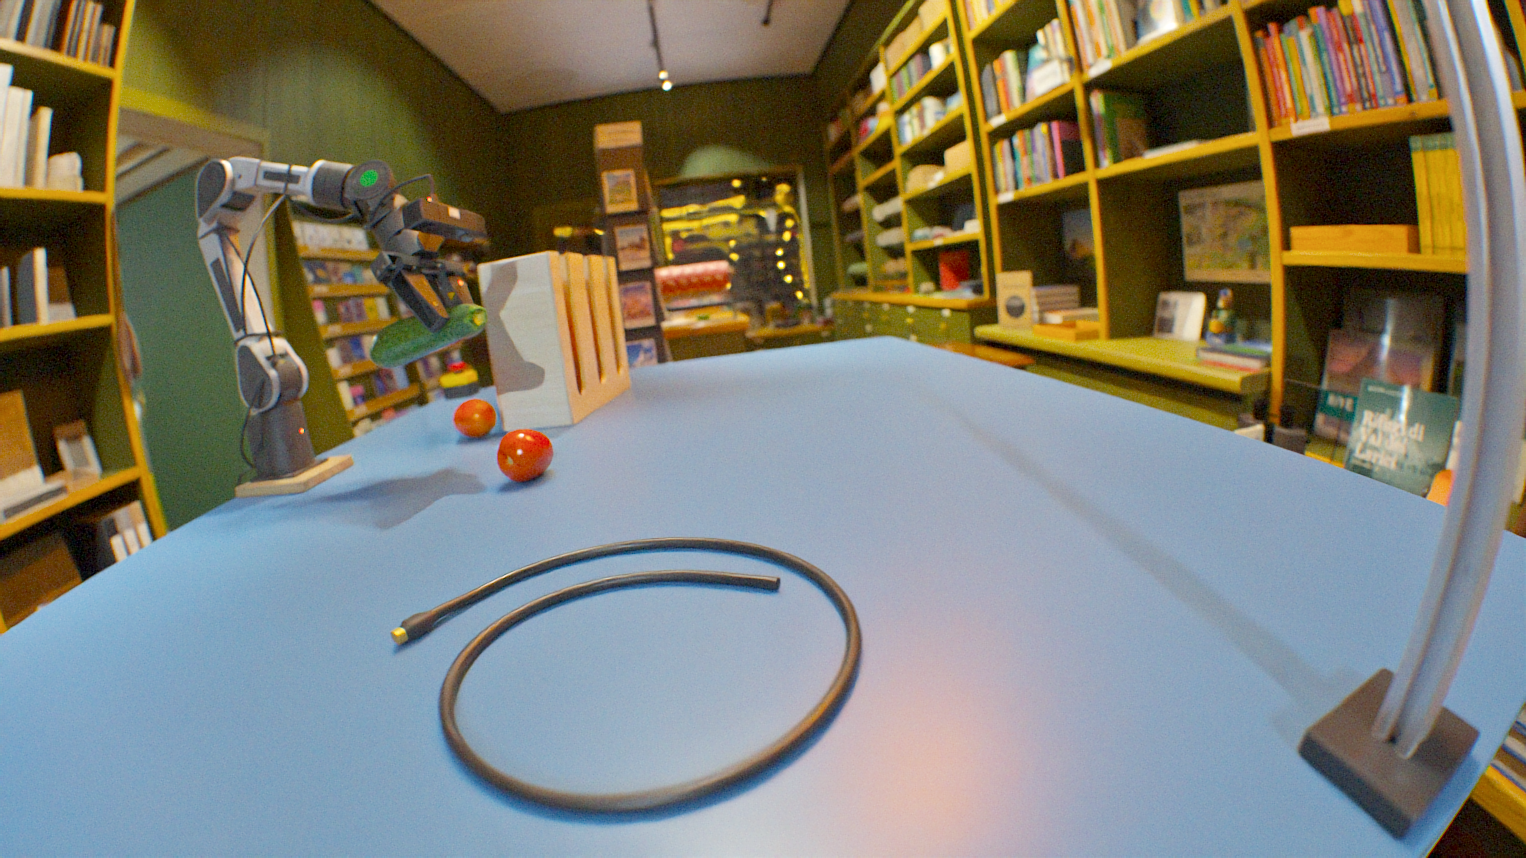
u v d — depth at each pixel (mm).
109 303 991
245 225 2047
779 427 684
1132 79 1377
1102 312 1597
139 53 1119
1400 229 589
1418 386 665
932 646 245
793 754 191
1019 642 234
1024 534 336
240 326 587
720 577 327
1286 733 131
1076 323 1884
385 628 293
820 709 205
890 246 4261
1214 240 1352
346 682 237
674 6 4010
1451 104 65
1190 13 968
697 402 897
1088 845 124
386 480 626
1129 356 1345
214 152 1825
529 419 843
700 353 2432
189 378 2087
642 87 5804
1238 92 1112
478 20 3575
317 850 131
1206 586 235
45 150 666
